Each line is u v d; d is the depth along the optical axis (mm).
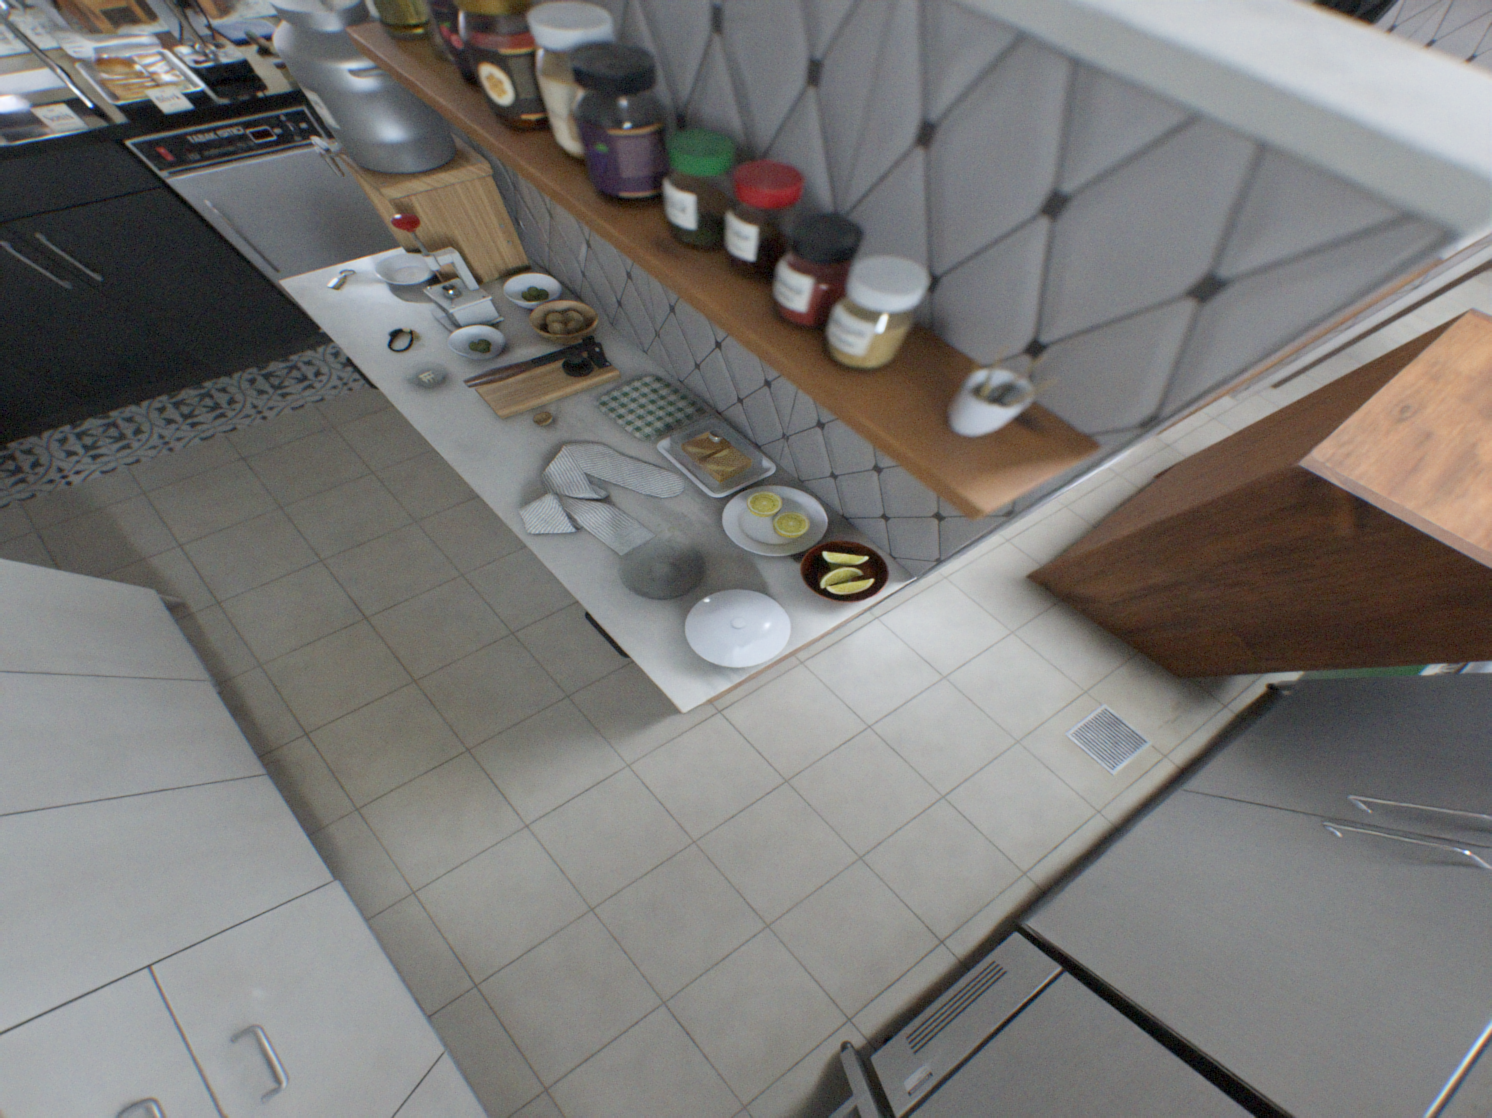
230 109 1291
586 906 1293
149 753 1074
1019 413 399
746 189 371
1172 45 225
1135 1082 795
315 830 1326
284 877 1101
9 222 1278
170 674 1275
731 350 703
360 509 1715
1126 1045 853
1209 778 1350
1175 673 1629
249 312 1720
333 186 1543
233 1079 781
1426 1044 648
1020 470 376
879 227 401
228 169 1395
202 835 1030
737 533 774
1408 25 1303
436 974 1219
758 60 376
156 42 1341
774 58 366
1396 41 235
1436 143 197
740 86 402
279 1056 849
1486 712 1066
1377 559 967
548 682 1516
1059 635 1675
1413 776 1019
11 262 1339
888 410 392
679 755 1454
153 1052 735
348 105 692
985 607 1701
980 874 1374
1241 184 243
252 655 1499
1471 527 893
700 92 434
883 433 383
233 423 1826
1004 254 346
